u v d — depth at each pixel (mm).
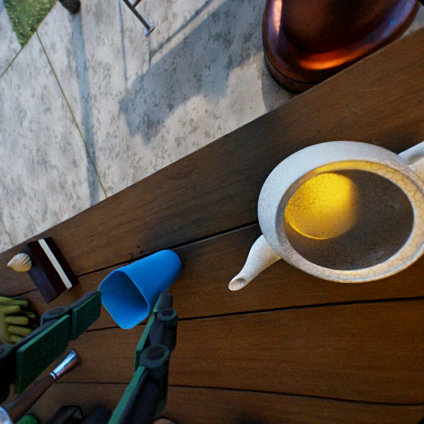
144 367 96
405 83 173
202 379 317
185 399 339
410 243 129
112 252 348
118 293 242
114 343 388
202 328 301
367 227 191
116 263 350
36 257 369
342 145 147
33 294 472
